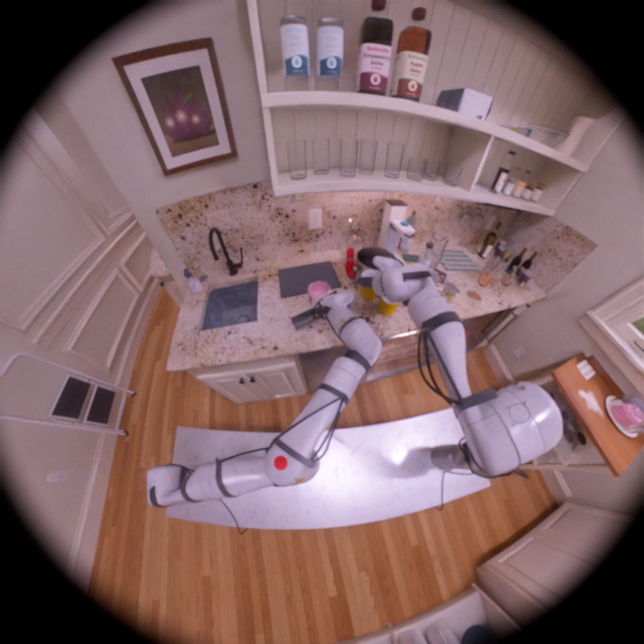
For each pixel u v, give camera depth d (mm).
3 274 579
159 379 1569
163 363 1674
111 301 1439
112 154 462
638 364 512
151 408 1392
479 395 188
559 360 959
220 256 1020
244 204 824
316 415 356
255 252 1064
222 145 587
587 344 771
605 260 627
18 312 650
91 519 742
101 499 860
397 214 910
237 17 291
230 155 625
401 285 364
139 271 1895
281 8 291
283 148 666
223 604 634
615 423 514
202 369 854
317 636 563
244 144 618
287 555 847
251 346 793
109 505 866
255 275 1046
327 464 645
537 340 1134
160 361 1685
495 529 846
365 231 1101
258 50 276
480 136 542
